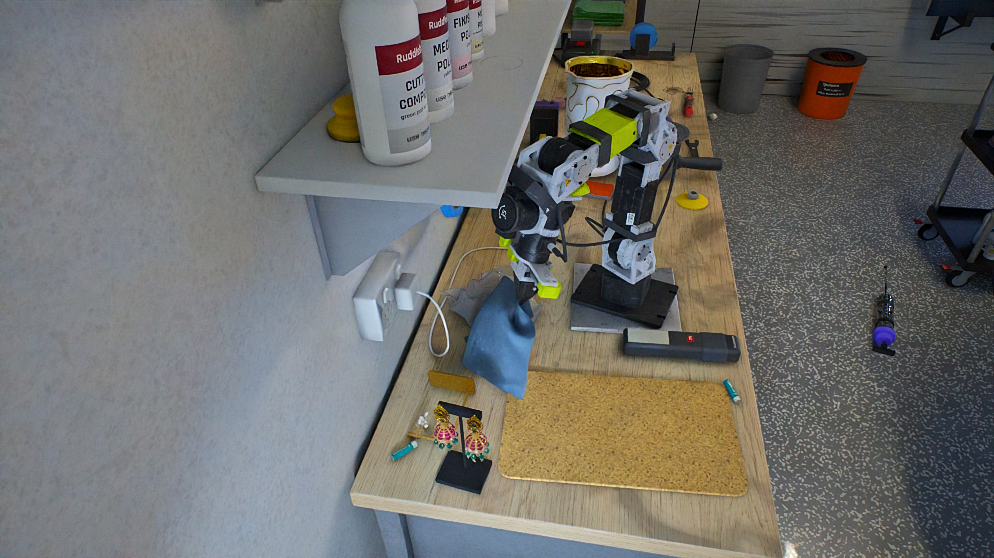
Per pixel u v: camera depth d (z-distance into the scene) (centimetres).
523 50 90.7
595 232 142.1
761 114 404.4
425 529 100.7
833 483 190.9
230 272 60.6
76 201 42.3
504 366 103.3
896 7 382.3
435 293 126.4
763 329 245.5
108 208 45.1
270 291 68.2
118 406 47.8
